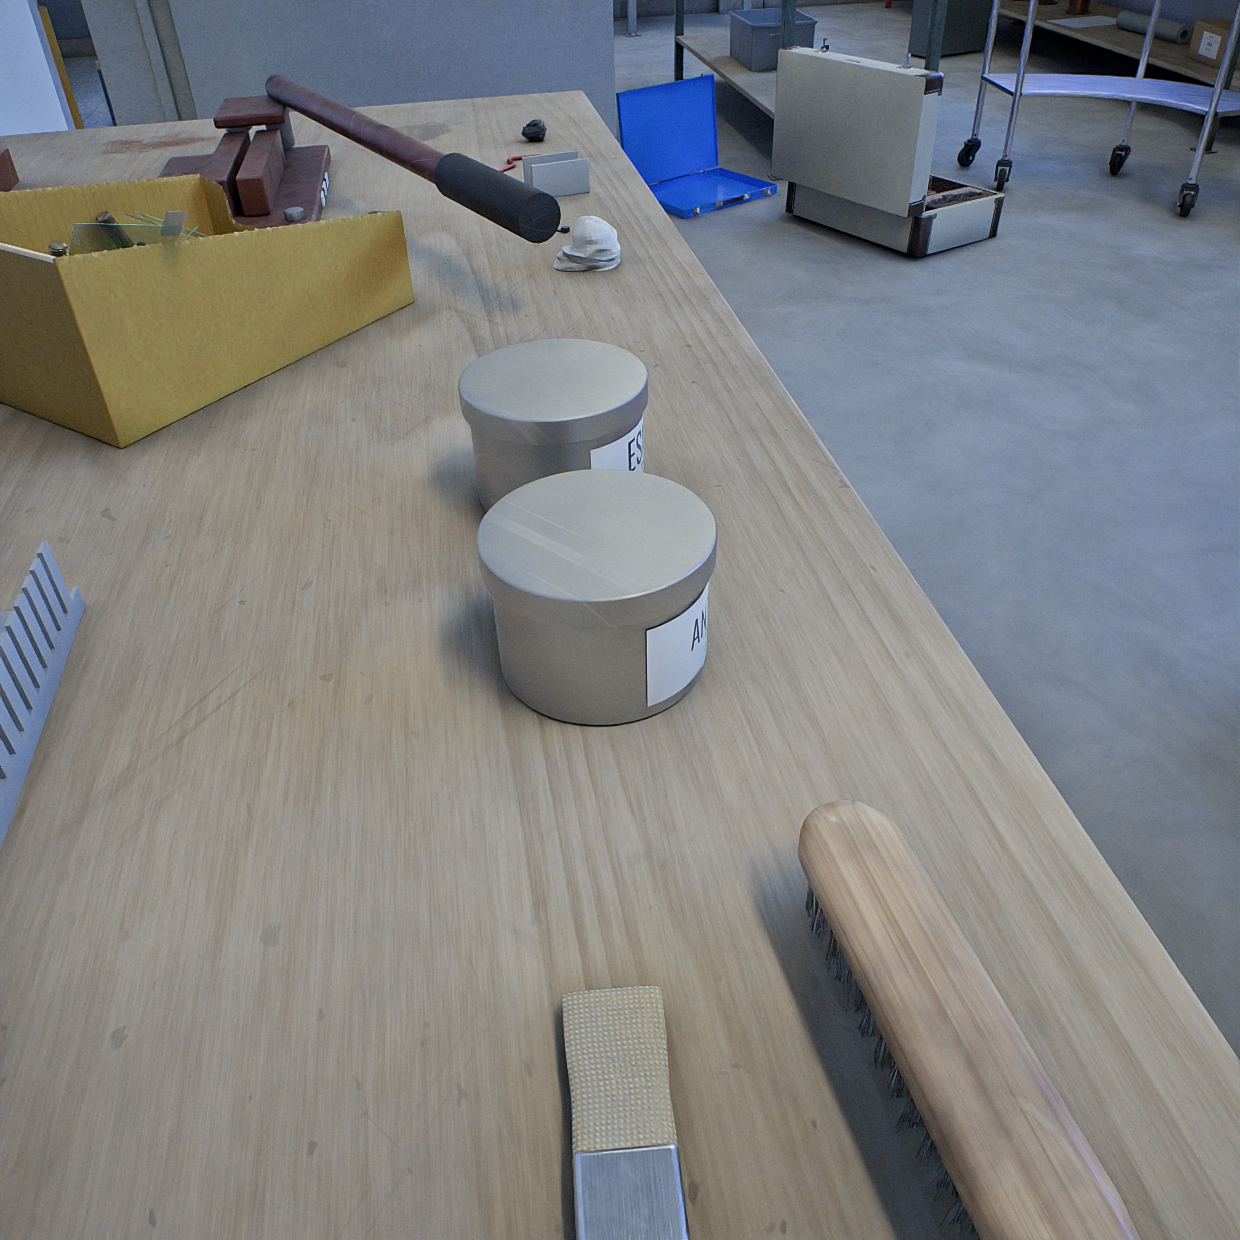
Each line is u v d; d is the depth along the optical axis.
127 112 2.428
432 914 0.323
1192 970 1.307
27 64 1.394
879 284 3.142
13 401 0.609
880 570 0.456
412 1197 0.257
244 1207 0.257
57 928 0.324
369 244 0.670
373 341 0.672
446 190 0.703
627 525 0.380
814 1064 0.281
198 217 0.782
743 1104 0.273
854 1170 0.259
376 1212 0.255
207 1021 0.297
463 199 0.686
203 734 0.390
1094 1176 0.221
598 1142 0.256
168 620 0.446
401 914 0.324
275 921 0.323
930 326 2.886
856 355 2.755
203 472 0.546
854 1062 0.281
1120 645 1.801
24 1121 0.276
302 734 0.388
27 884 0.338
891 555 0.465
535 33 2.448
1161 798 1.528
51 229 0.693
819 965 0.304
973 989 0.257
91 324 0.531
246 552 0.485
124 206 0.730
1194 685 1.715
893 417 2.478
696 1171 0.260
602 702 0.378
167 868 0.341
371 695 0.404
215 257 0.580
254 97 0.983
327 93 2.440
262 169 0.838
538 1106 0.274
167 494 0.529
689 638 0.379
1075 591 1.924
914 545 2.059
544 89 2.524
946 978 0.259
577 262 0.752
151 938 0.320
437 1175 0.261
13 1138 0.272
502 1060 0.285
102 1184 0.262
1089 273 3.155
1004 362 2.691
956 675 0.401
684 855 0.338
